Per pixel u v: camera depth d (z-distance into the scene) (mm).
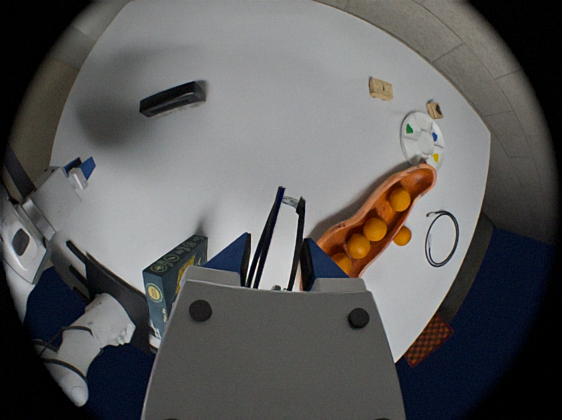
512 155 425
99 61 281
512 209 796
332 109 352
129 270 393
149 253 387
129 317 389
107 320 310
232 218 380
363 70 336
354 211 386
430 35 285
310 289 82
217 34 309
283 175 370
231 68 329
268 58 328
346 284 71
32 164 430
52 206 94
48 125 479
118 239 379
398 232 358
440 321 1163
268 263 397
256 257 93
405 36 362
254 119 351
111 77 303
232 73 332
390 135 363
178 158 357
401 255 408
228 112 347
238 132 354
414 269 417
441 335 1046
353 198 382
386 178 358
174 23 289
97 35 271
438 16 186
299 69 335
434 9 171
